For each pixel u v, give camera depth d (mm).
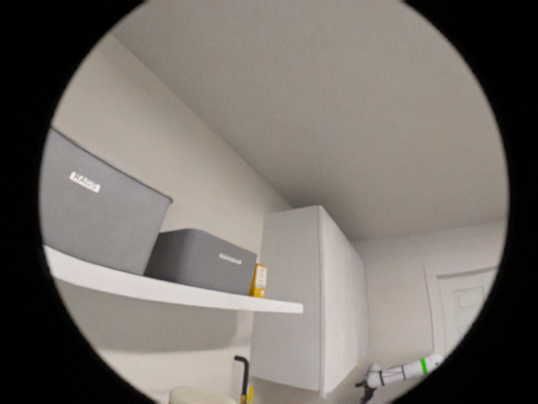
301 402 1078
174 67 638
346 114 764
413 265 1701
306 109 761
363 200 1327
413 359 1369
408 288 1641
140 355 457
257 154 1007
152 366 474
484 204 1243
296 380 679
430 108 691
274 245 1002
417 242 1766
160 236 475
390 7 435
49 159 215
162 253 447
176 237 441
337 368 767
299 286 848
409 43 512
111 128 513
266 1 465
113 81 527
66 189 235
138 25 507
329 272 881
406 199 1274
